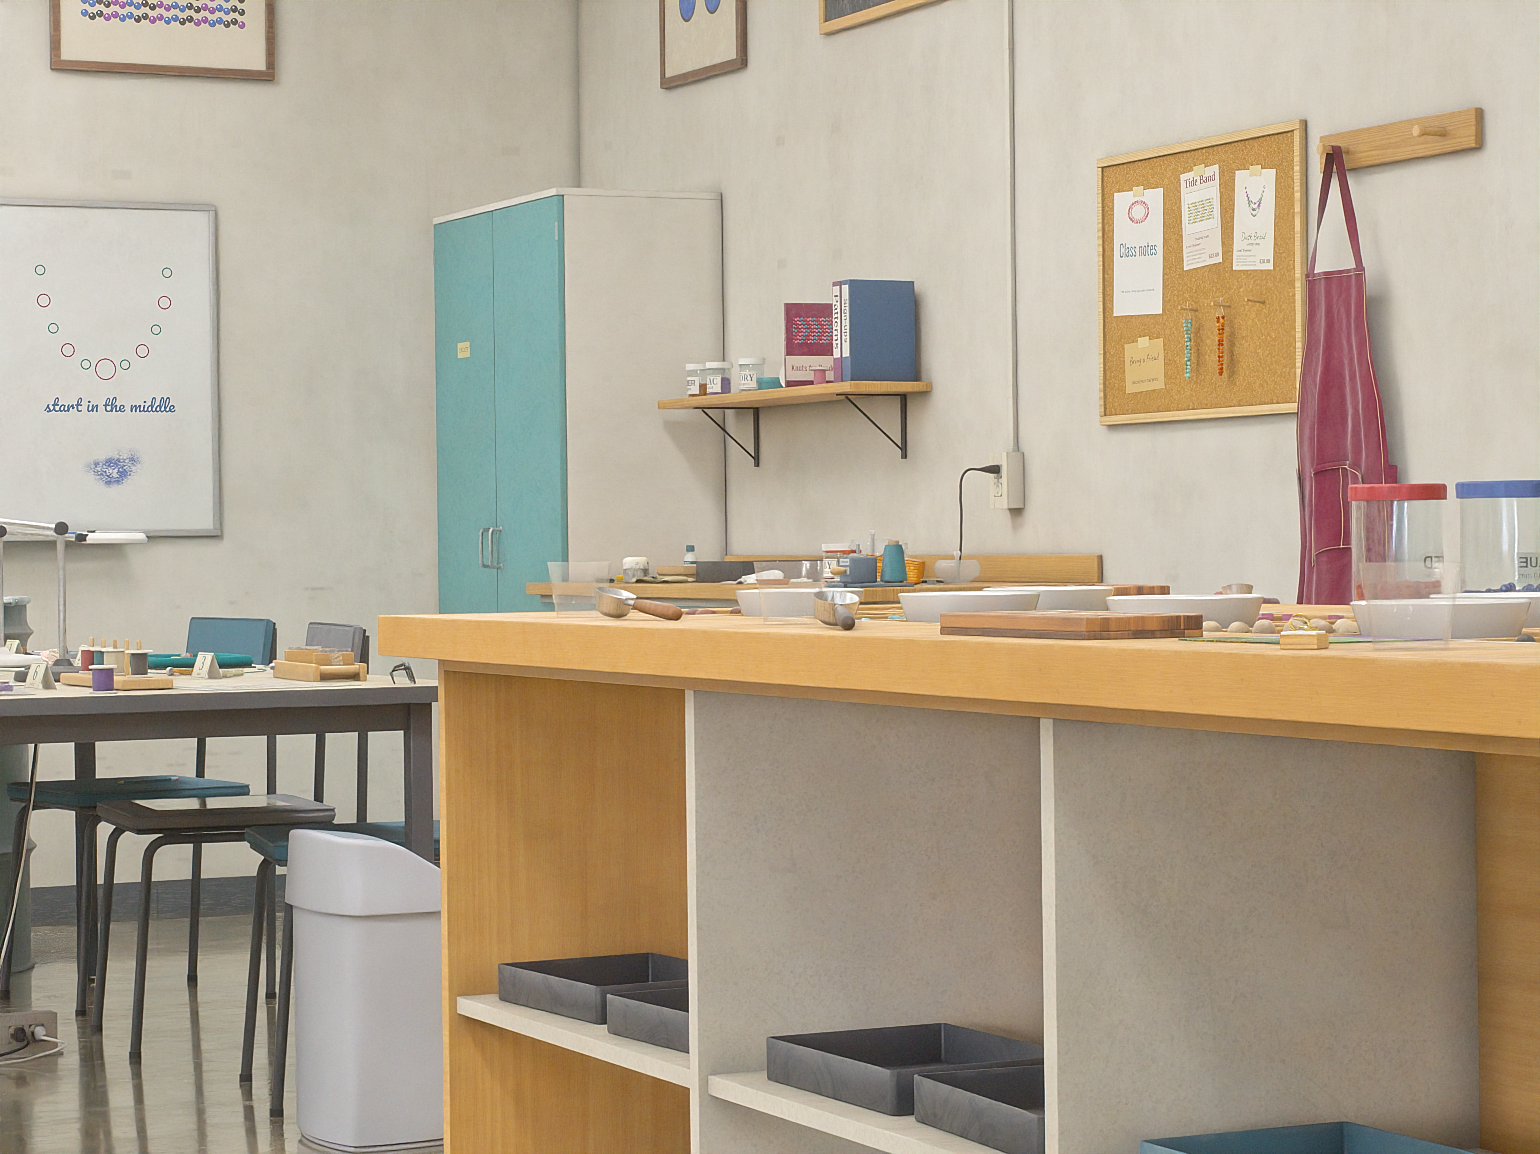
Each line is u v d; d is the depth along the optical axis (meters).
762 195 8.993
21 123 9.404
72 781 7.969
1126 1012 2.802
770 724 3.418
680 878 4.117
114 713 5.961
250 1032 6.643
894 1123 3.098
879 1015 3.468
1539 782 2.864
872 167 8.446
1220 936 2.838
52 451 9.429
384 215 9.824
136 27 9.516
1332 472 6.678
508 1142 4.029
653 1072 3.508
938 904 3.495
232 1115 6.256
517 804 4.032
